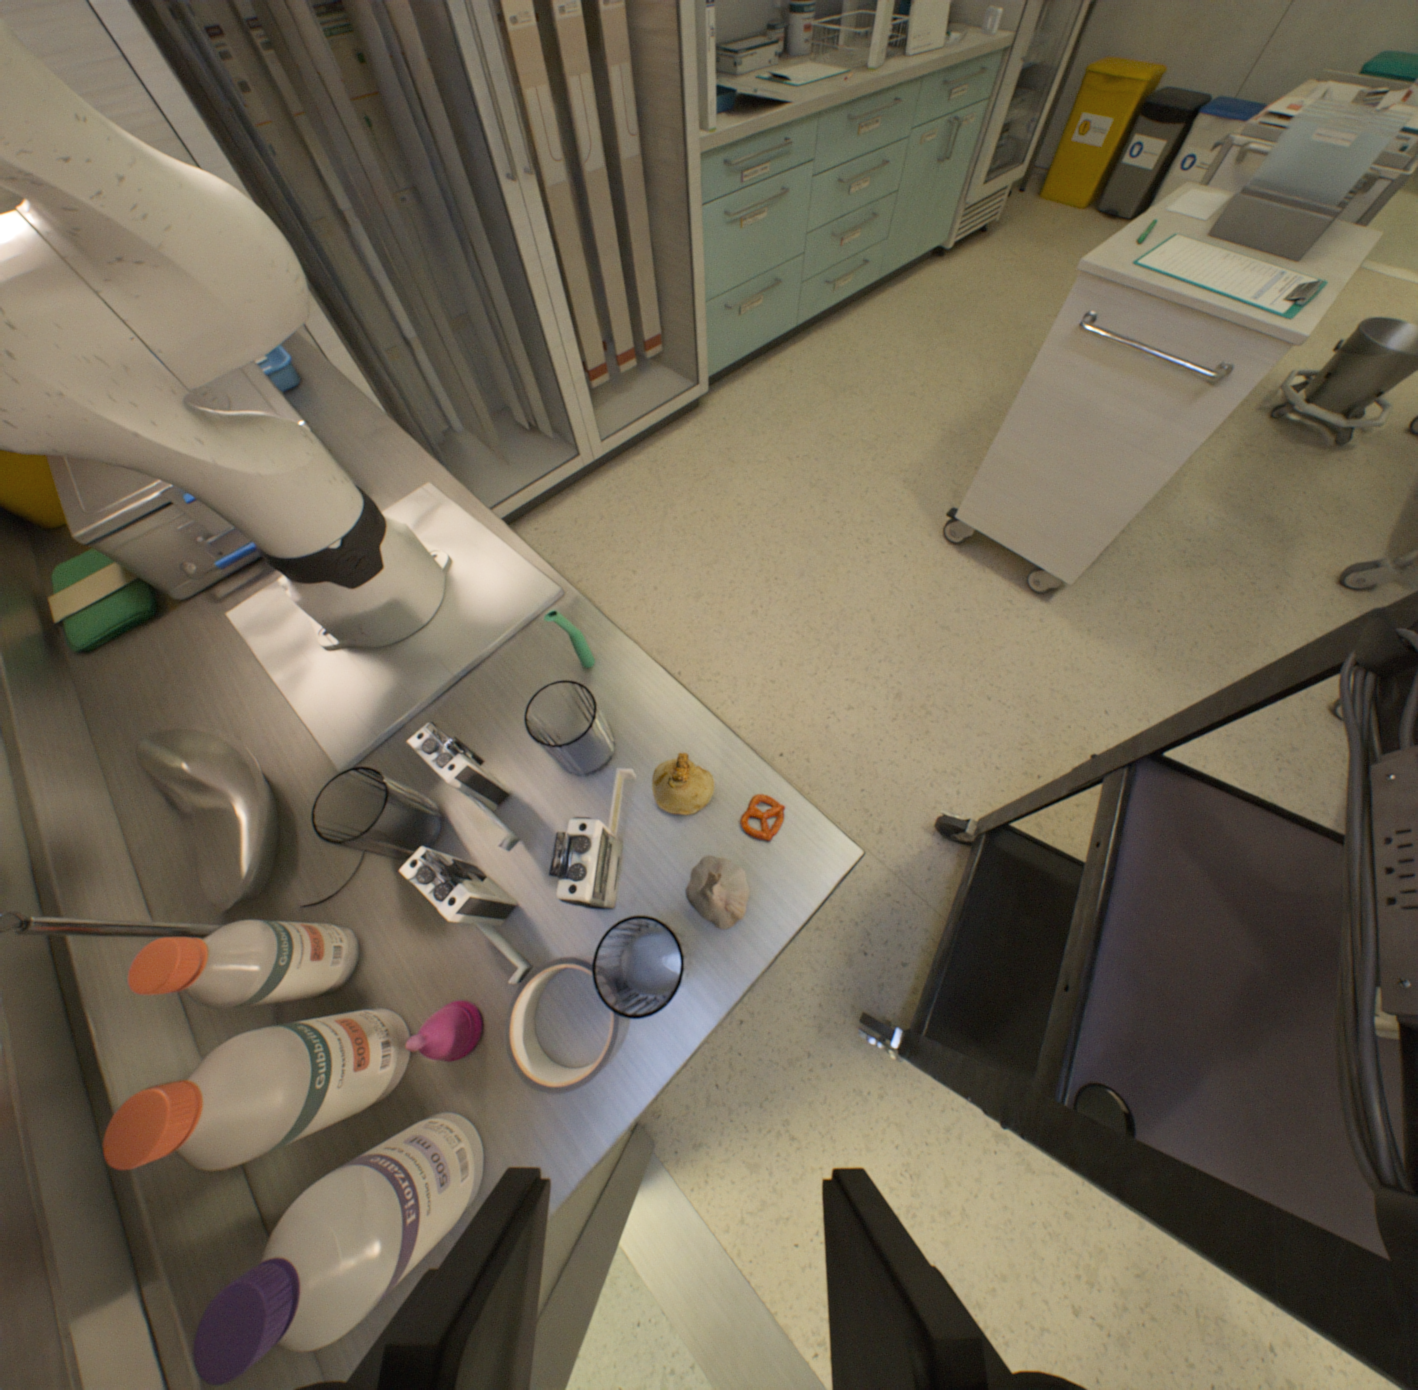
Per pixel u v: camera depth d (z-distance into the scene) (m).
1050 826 1.337
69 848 0.434
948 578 1.759
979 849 1.127
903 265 2.837
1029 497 1.482
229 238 0.316
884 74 1.827
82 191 0.253
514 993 0.380
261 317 0.349
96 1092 0.331
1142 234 1.100
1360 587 1.666
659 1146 1.039
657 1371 0.878
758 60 1.887
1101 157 3.079
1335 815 1.322
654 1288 0.931
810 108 1.703
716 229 1.778
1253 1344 0.866
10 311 0.270
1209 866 0.662
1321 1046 0.561
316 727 0.535
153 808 0.508
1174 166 2.898
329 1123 0.328
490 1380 0.054
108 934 0.308
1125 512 1.314
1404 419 2.139
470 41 1.001
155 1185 0.314
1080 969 0.608
